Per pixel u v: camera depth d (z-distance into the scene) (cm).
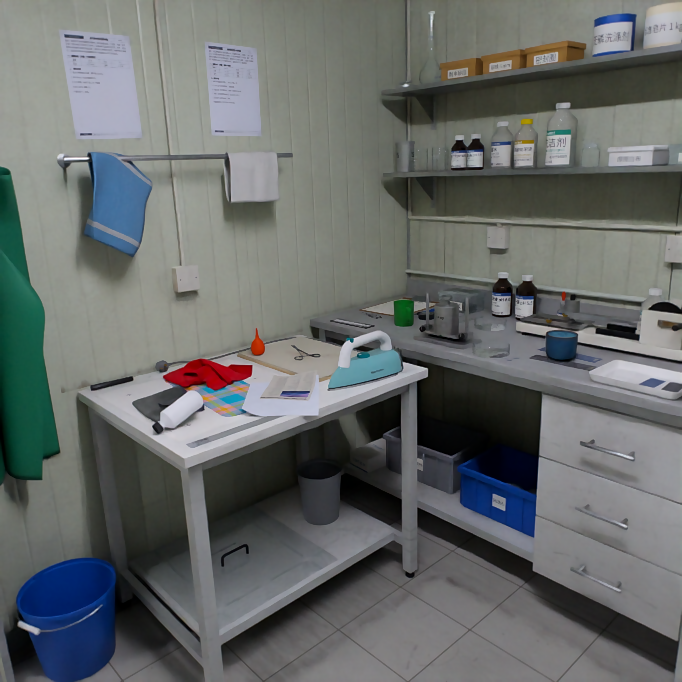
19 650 198.6
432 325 221.8
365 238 272.9
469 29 245.6
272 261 241.0
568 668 183.4
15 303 169.5
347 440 287.9
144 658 193.3
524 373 185.1
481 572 227.7
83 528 207.6
